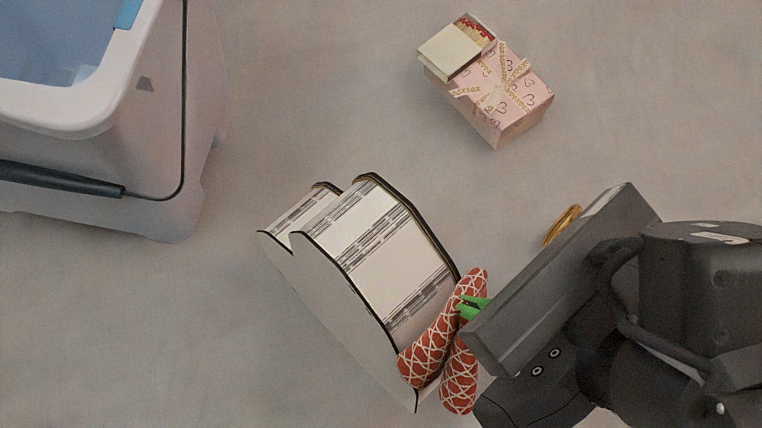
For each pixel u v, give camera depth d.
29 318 0.824
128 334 0.814
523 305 0.390
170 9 0.599
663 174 0.888
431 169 0.897
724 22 0.985
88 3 0.843
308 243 0.616
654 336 0.330
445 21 0.994
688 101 0.932
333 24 0.995
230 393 0.784
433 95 0.943
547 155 0.902
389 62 0.967
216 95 0.847
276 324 0.816
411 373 0.600
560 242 0.410
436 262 0.626
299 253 0.670
